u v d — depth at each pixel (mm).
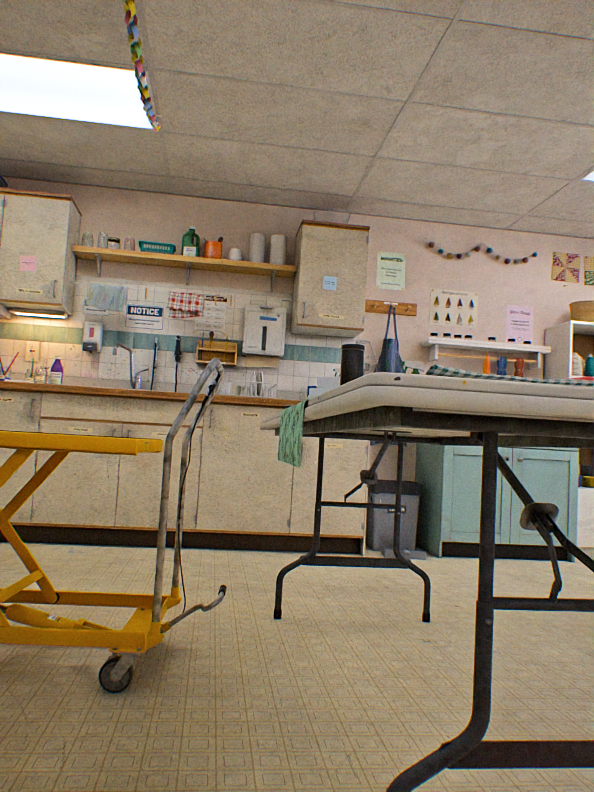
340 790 1209
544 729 1535
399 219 4668
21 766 1230
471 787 1247
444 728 1508
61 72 3026
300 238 4274
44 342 4267
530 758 929
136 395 3725
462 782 1264
